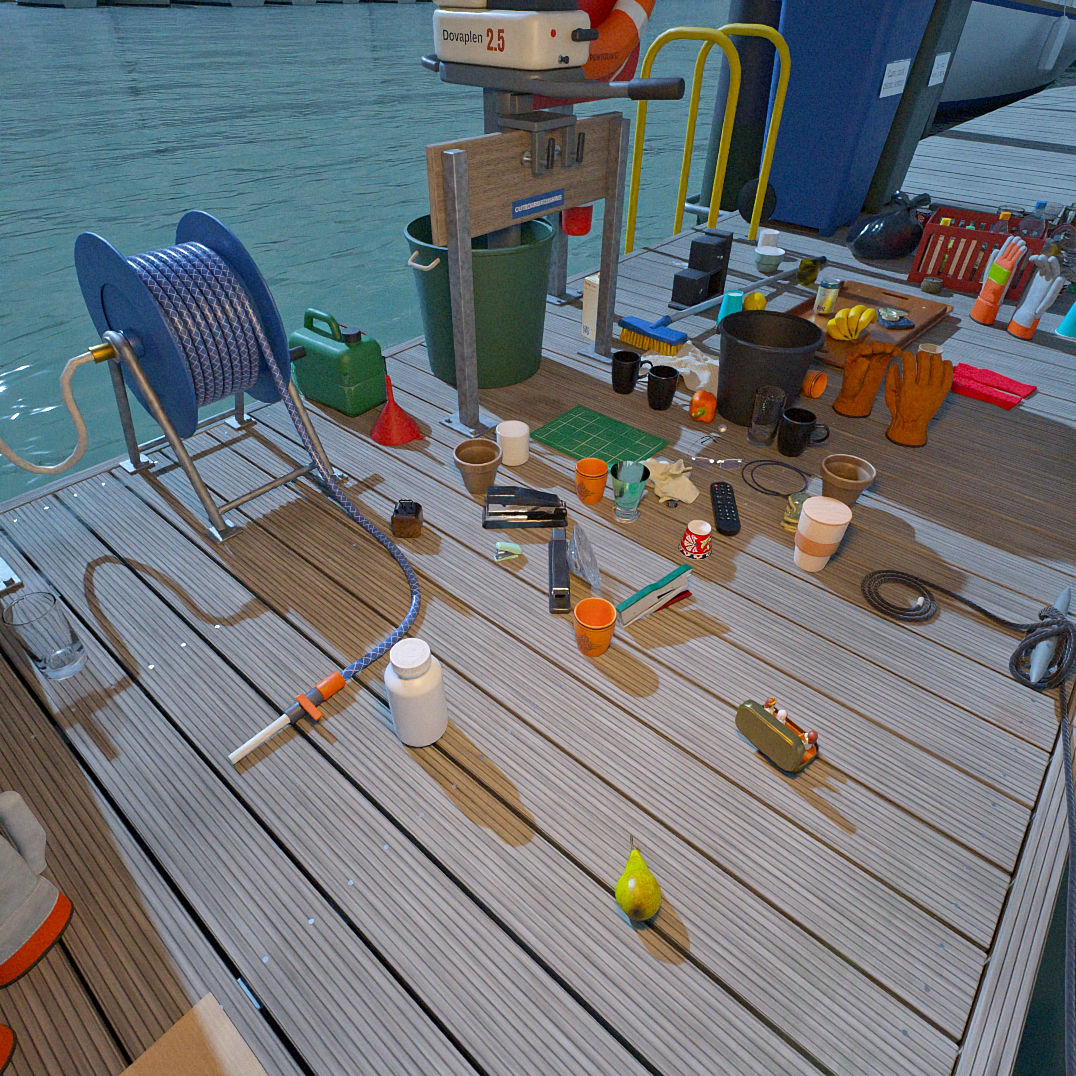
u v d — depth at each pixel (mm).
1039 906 889
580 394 1974
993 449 1767
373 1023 782
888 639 1249
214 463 1674
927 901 893
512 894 894
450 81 1584
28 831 782
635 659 1206
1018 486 1637
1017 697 1151
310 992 805
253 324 1366
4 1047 743
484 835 955
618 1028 781
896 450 1758
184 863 920
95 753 1048
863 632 1262
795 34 2876
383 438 1741
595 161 1798
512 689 1152
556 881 907
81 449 1365
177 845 939
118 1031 773
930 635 1258
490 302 1812
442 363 1980
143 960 829
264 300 1351
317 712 1073
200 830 955
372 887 899
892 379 1741
